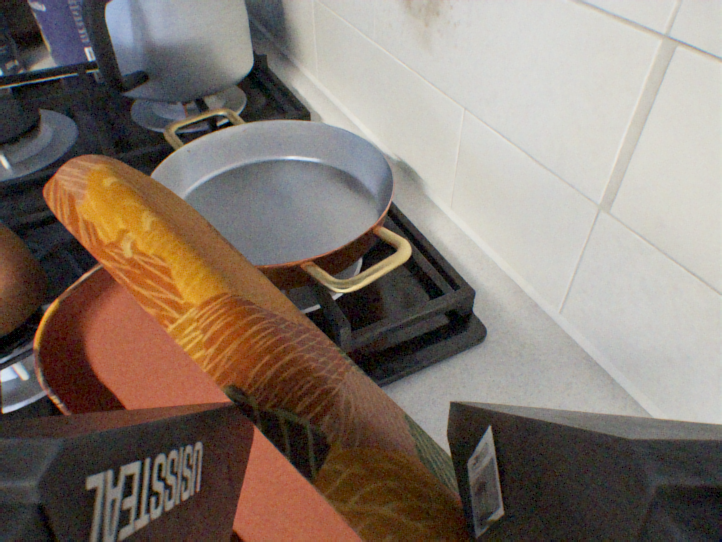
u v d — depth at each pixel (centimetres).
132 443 6.2
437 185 50.4
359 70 57.3
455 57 41.6
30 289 33.5
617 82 29.5
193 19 51.0
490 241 45.5
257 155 46.7
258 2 80.2
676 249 29.6
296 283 35.2
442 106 45.4
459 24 40.0
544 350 38.5
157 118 60.7
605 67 29.9
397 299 41.0
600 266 35.1
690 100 26.2
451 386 36.4
